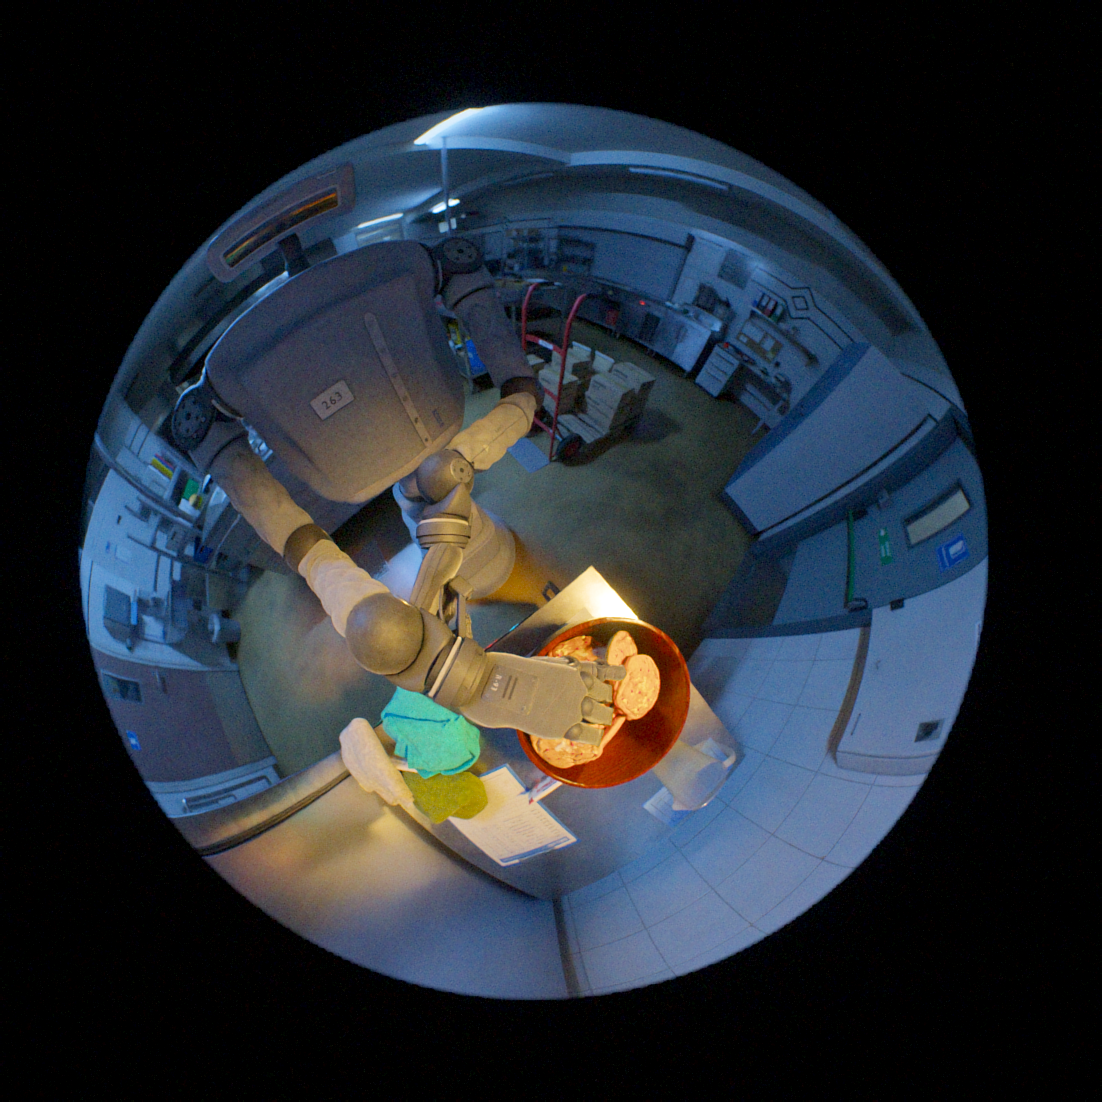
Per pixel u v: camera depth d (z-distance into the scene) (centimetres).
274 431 19.5
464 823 27.5
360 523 145.9
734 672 74.7
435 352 30.8
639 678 28.3
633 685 27.8
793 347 104.6
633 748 28.8
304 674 105.4
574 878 20.2
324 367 18.1
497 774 33.1
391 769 27.2
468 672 15.4
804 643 48.9
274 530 21.6
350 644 13.2
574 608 45.9
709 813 27.6
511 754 35.4
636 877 18.3
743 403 229.0
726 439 197.9
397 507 150.9
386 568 136.3
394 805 27.9
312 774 18.8
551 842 26.1
